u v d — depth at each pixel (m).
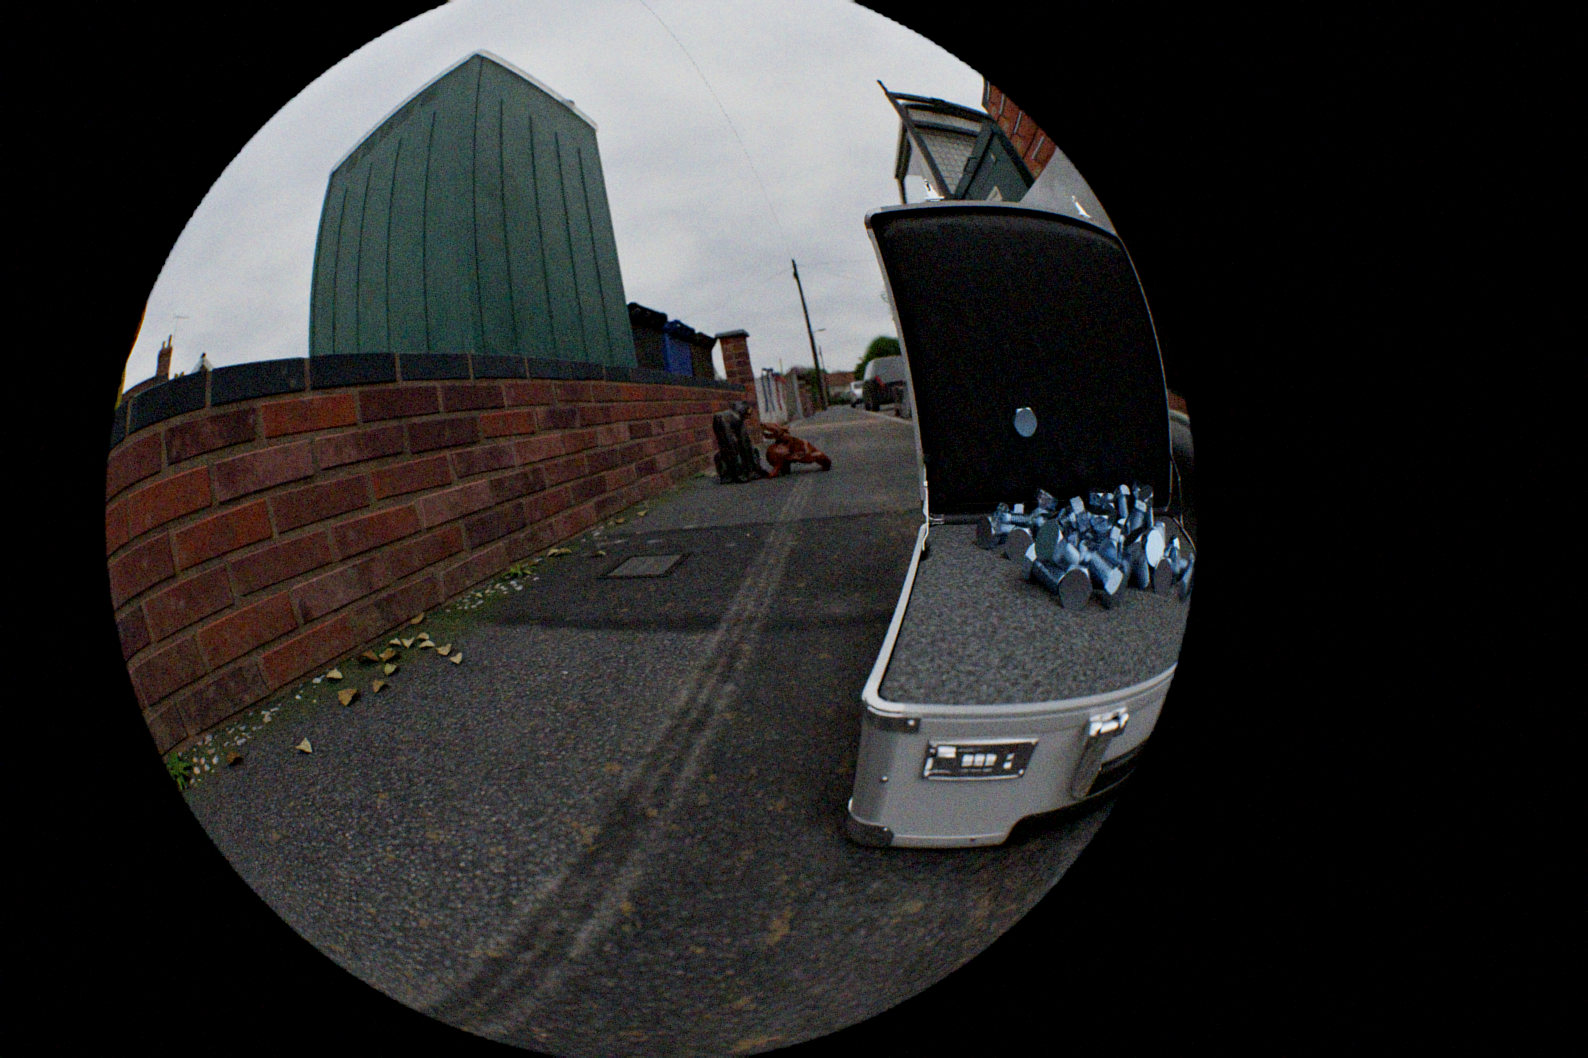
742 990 0.115
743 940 0.158
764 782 0.303
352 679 0.557
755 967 0.133
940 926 0.105
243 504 0.472
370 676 0.568
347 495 0.677
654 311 2.687
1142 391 0.202
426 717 0.456
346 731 0.412
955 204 0.291
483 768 0.362
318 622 0.593
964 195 1.424
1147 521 0.170
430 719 0.451
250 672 0.436
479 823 0.285
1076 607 0.184
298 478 0.578
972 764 0.153
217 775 0.229
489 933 0.167
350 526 0.678
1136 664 0.097
